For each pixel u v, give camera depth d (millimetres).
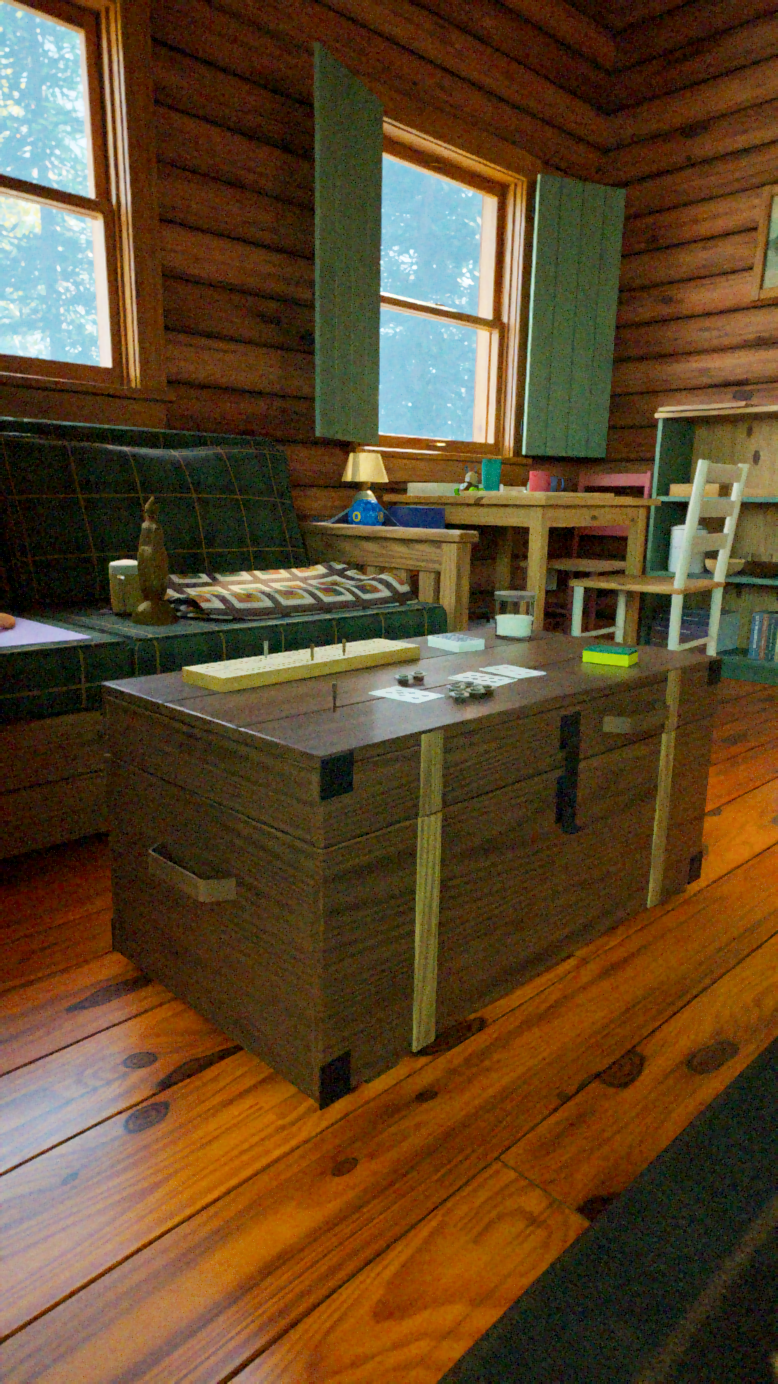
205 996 1197
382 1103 1077
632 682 1387
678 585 2808
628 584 2913
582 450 4016
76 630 1825
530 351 3803
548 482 3474
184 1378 749
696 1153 998
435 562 2447
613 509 3260
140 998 1290
